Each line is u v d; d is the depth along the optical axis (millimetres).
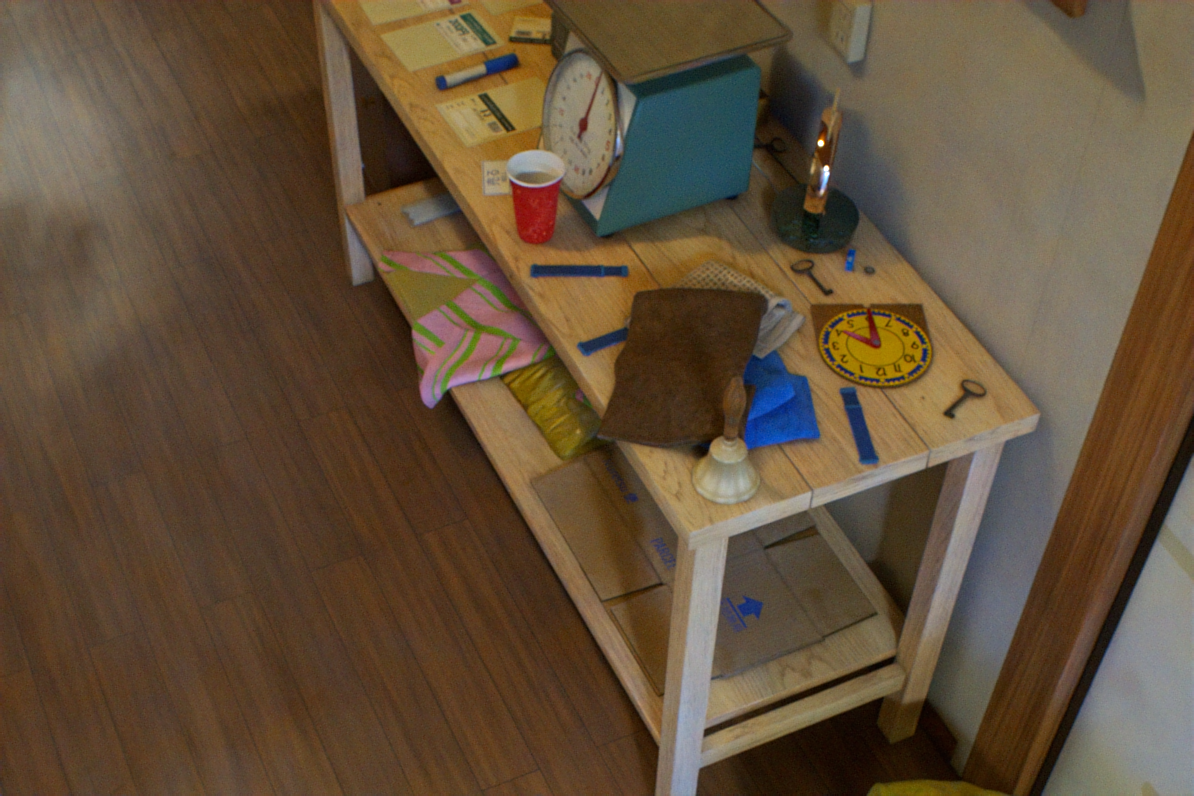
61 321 3208
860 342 2071
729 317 2036
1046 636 2201
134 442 3007
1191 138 1599
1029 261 1936
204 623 2754
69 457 2983
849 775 2588
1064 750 2329
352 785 2566
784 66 2315
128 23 3862
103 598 2784
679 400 1946
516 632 2751
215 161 3523
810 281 2147
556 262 2163
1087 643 2153
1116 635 2105
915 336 2080
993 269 2013
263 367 3130
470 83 2412
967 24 1876
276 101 3660
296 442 3010
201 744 2608
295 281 3282
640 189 2141
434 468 2974
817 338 2074
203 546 2857
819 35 2194
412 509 2913
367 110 3217
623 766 2593
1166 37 1578
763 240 2197
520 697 2671
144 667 2698
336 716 2644
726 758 2605
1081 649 2159
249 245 3350
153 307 3233
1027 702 2310
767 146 2313
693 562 1988
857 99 2165
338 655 2717
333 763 2590
